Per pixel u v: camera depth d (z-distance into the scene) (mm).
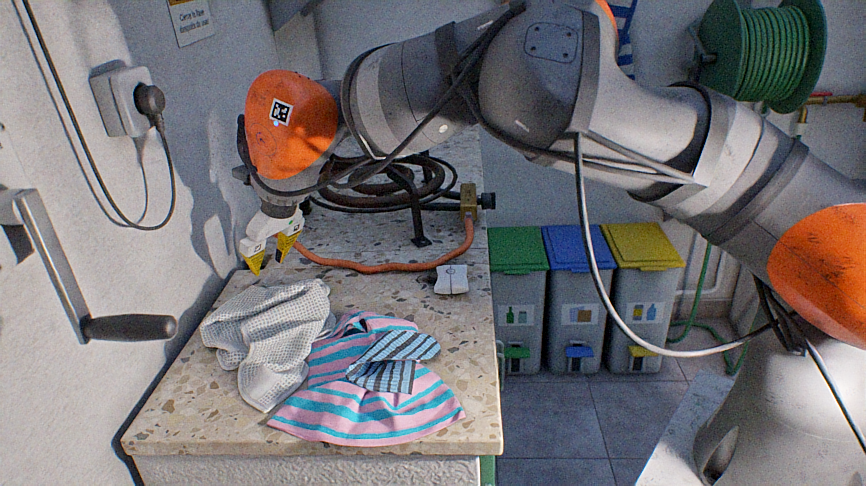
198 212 1007
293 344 862
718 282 2140
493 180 2034
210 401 797
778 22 1491
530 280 1832
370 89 669
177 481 789
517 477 1656
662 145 559
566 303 1869
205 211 1033
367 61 685
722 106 569
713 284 2193
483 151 1984
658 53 1795
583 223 553
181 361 880
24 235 520
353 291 1025
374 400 753
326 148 824
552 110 531
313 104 767
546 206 2072
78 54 709
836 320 576
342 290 1031
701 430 873
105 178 754
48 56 632
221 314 909
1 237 495
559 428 1809
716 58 1723
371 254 1143
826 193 557
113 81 722
